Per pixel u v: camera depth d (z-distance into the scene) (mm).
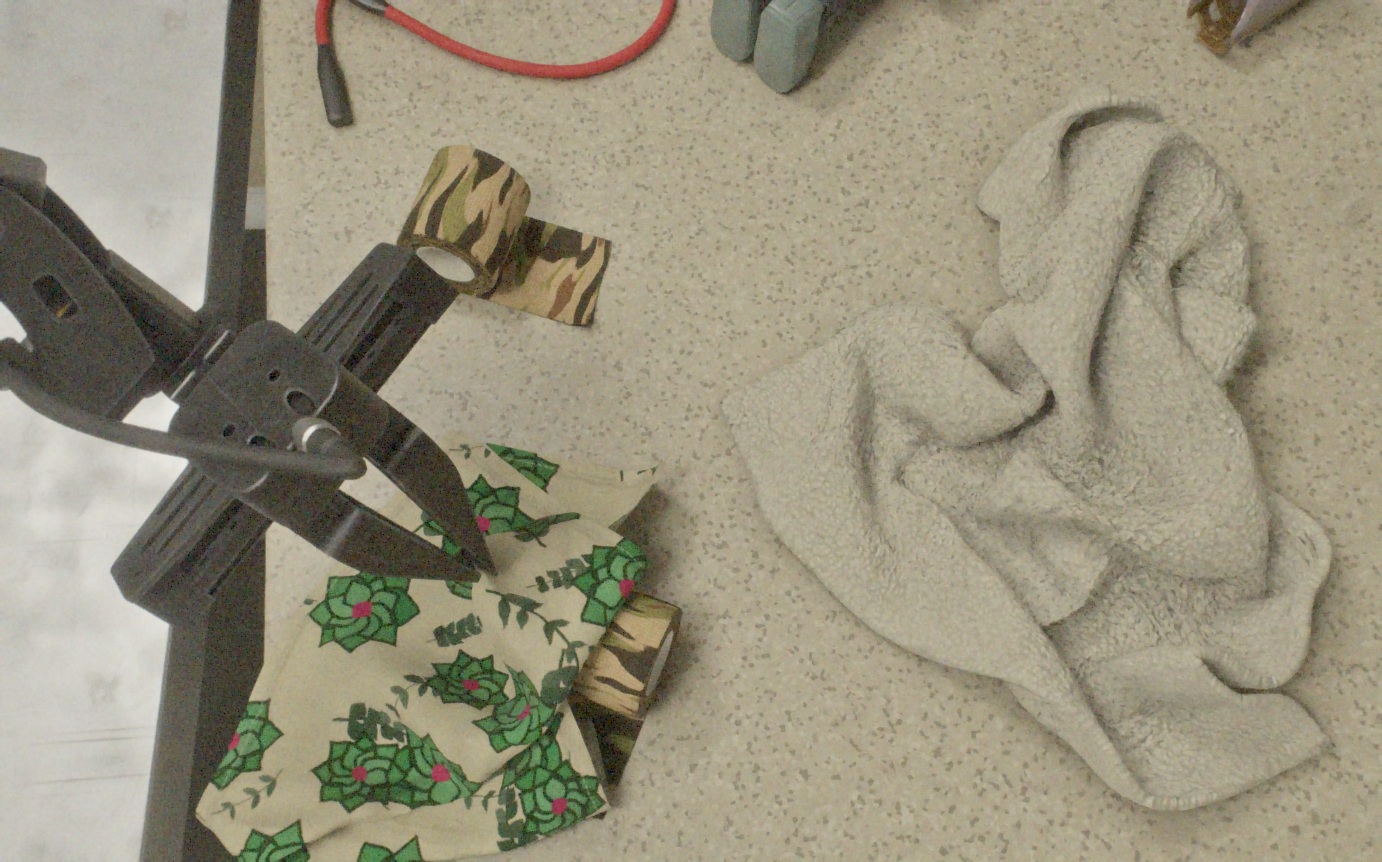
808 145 716
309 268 691
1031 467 594
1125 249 605
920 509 616
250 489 391
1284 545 618
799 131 719
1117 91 725
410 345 507
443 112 725
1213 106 721
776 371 661
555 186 708
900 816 588
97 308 443
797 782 593
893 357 619
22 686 677
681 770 596
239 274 818
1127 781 561
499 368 669
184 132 795
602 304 682
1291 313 676
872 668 612
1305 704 605
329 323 509
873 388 641
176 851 691
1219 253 631
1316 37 735
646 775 595
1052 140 638
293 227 699
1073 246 581
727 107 725
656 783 594
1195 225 617
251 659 1290
